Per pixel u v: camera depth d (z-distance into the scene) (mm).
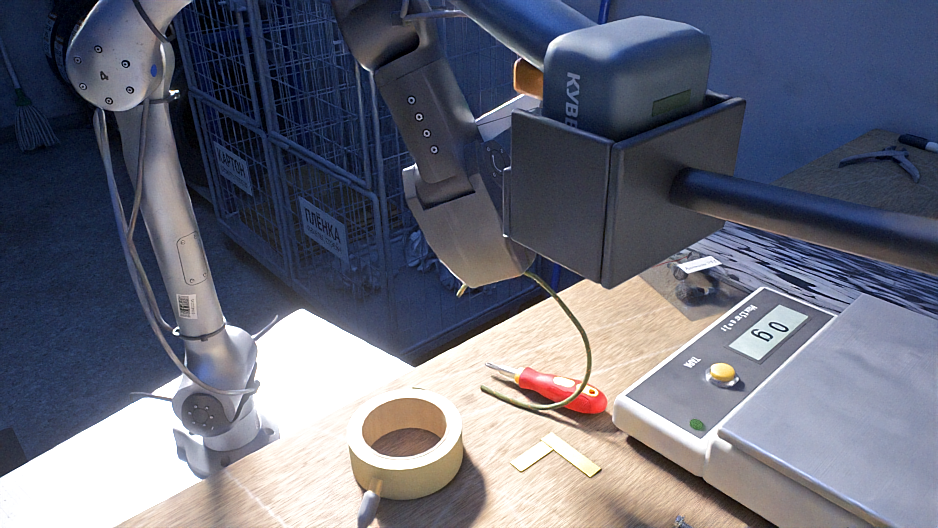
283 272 2368
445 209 638
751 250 979
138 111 656
